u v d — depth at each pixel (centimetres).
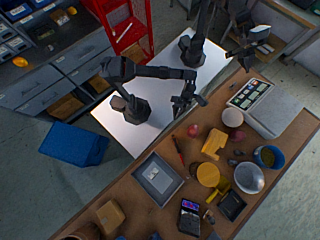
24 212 149.2
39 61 99.9
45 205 151.1
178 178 70.4
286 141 76.1
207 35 223.0
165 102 90.0
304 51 190.9
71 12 111.6
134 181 70.5
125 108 80.1
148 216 65.8
